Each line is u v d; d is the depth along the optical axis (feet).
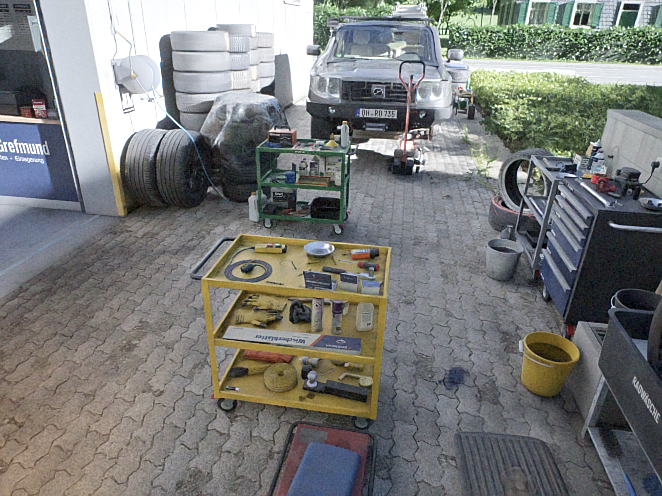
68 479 6.602
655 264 8.641
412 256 13.250
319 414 7.810
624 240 8.538
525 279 12.193
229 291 11.311
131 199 15.749
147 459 6.936
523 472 6.862
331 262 7.327
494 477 6.774
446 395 8.286
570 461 7.085
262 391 7.659
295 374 7.805
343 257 7.494
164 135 15.339
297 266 7.180
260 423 7.607
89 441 7.208
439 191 18.538
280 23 31.664
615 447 6.793
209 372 8.684
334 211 15.049
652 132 9.785
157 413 7.748
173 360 8.965
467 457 7.077
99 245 13.426
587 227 8.659
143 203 15.766
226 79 17.145
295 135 14.334
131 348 9.265
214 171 18.149
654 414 5.468
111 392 8.157
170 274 11.987
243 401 8.047
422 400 8.162
